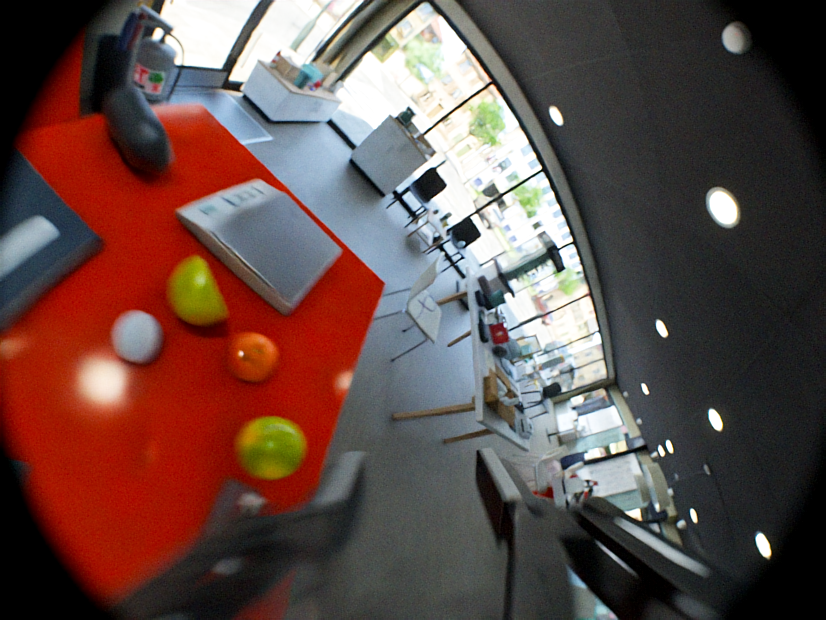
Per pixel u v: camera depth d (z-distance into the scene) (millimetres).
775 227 363
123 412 123
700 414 1421
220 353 239
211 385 214
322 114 2357
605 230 2529
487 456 85
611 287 3381
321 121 2644
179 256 228
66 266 99
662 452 2844
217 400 213
